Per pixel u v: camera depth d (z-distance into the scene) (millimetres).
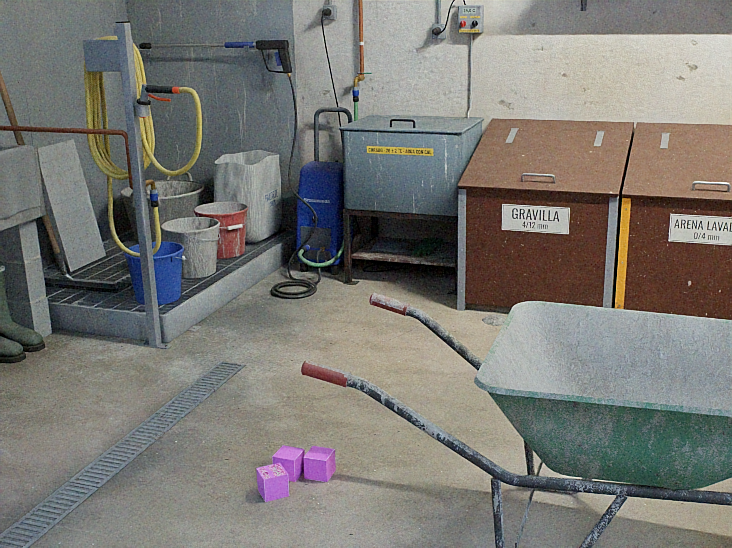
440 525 2560
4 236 3864
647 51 4302
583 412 2047
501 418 3182
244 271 4558
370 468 2872
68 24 4718
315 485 2781
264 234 4952
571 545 2455
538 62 4490
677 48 4253
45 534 2560
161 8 5106
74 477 2851
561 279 4034
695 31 4205
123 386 3512
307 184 4767
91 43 3594
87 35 4872
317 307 4332
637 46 4311
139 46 5126
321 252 4777
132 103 3565
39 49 4527
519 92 4566
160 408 3310
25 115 4472
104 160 3817
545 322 2608
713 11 4155
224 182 4843
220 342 3928
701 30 4195
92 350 3873
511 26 4483
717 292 3818
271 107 5055
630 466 2123
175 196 4855
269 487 2688
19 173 3692
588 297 4016
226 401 3363
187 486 2792
